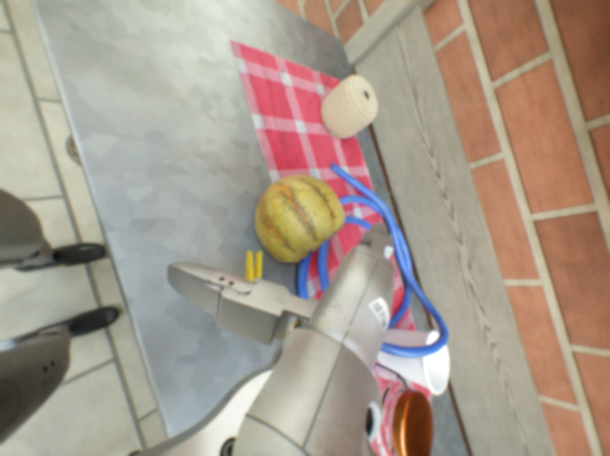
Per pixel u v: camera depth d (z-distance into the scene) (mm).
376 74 438
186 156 211
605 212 293
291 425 61
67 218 737
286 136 300
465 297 413
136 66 198
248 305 116
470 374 438
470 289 403
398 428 184
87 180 163
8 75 714
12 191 673
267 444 57
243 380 78
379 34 404
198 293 127
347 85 307
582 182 302
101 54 183
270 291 129
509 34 319
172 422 167
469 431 467
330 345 88
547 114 310
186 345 182
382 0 430
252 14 304
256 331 122
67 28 172
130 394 753
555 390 373
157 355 169
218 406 69
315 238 188
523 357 368
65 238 725
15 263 427
